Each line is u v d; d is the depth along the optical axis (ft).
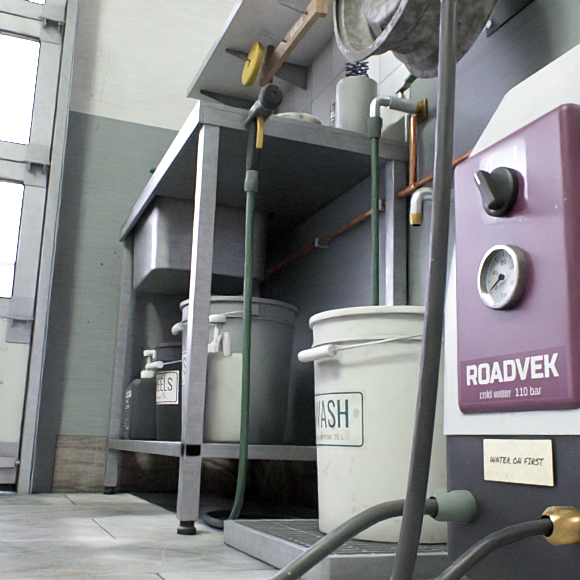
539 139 2.342
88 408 7.978
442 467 3.561
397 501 2.426
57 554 3.628
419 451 1.435
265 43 7.540
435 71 4.526
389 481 3.537
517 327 2.345
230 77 8.267
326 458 3.791
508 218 2.447
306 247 7.181
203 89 8.570
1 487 7.385
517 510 2.293
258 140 4.982
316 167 6.142
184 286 7.703
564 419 2.137
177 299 8.567
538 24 4.403
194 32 9.278
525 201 2.372
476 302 2.564
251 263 4.920
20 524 4.791
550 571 2.134
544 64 4.313
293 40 6.661
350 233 6.559
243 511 5.738
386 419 3.586
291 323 6.039
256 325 5.776
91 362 8.077
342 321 3.785
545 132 2.318
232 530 4.051
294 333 7.567
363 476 3.590
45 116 8.205
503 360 2.391
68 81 8.198
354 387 3.684
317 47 7.583
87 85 8.633
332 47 7.368
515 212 2.414
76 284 8.170
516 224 2.404
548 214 2.265
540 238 2.287
